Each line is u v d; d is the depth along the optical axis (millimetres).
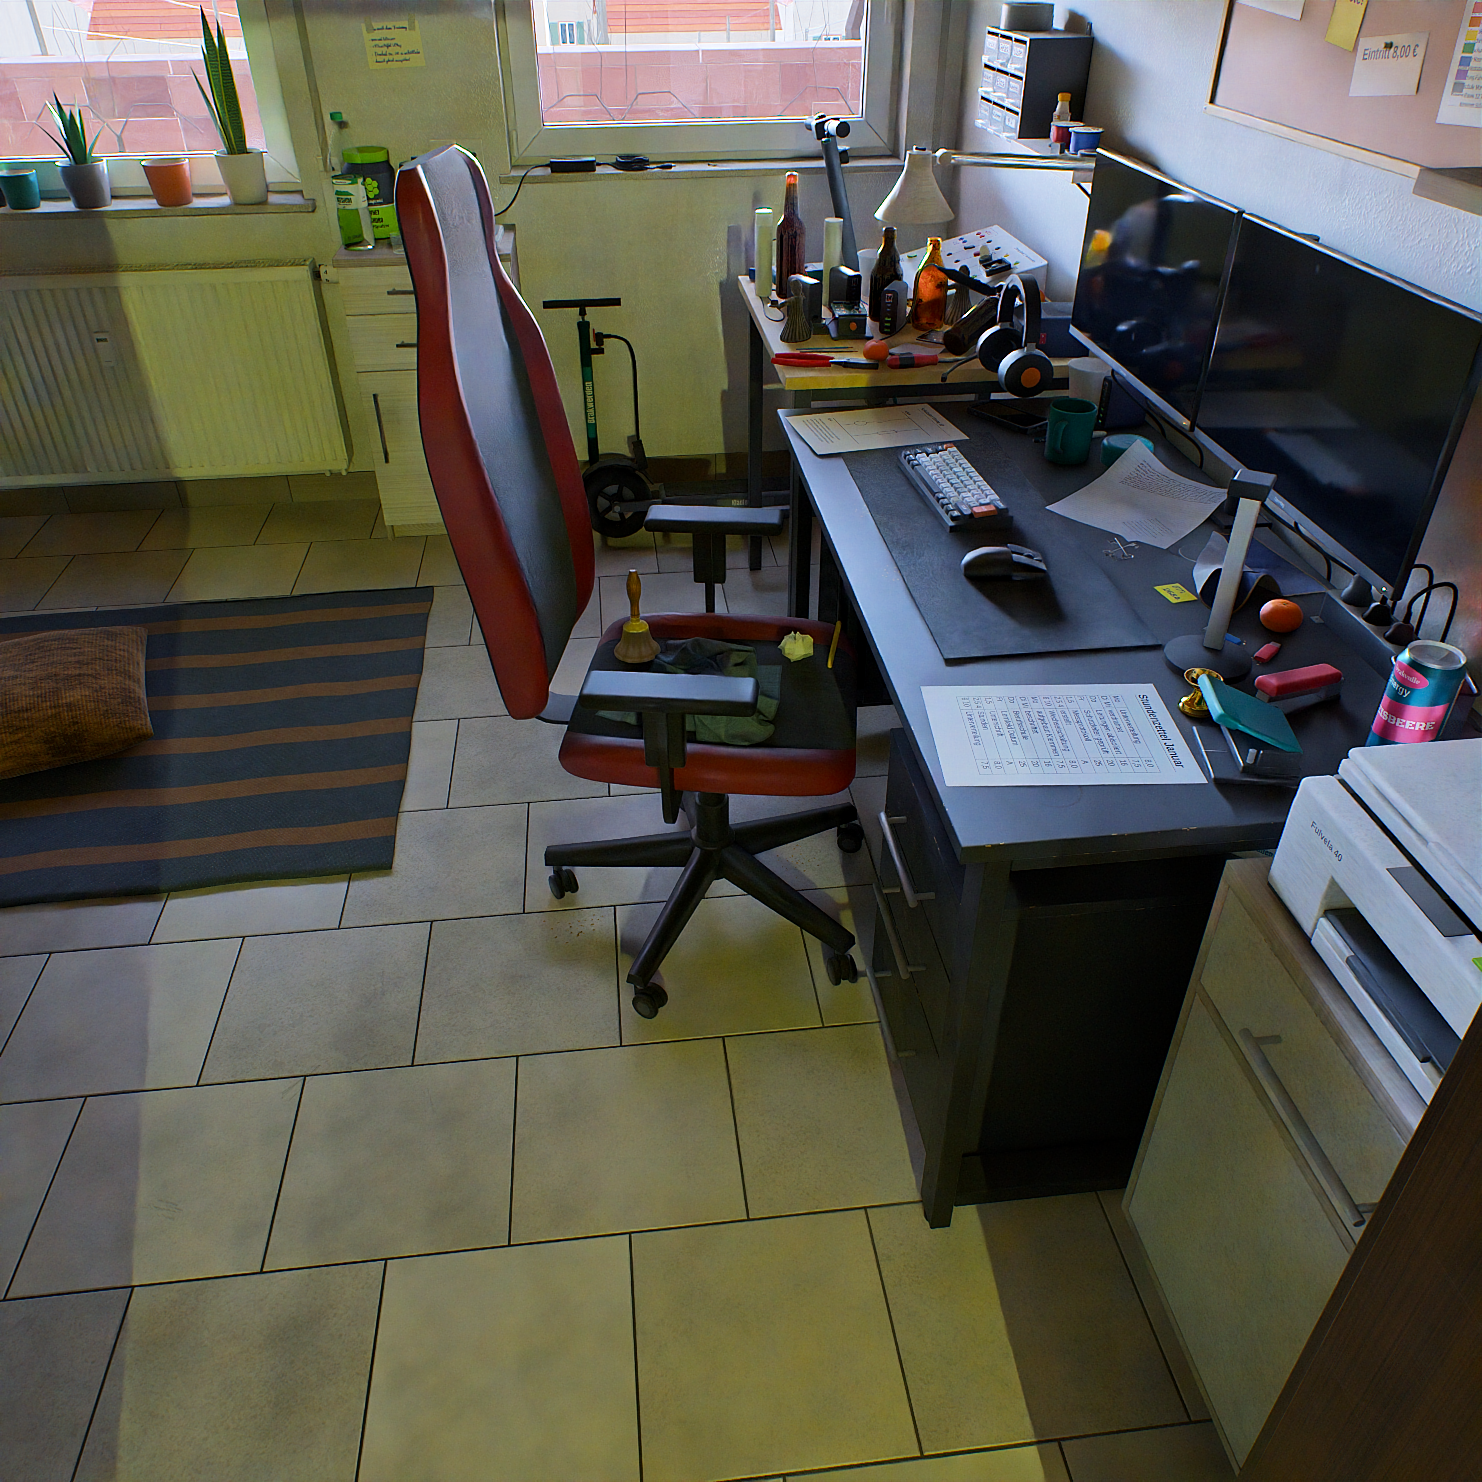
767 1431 1475
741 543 3549
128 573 3419
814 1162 1792
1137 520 1914
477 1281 1640
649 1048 1974
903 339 2534
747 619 2149
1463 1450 642
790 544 2580
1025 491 2009
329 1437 1473
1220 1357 1393
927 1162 1671
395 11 3107
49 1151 1818
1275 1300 1257
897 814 1756
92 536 3625
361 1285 1637
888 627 1637
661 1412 1495
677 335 3669
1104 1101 1675
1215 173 2031
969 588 1723
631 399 3767
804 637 2048
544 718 2019
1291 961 1178
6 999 2075
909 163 2088
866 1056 1957
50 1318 1602
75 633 2802
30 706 2555
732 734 1877
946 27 3251
